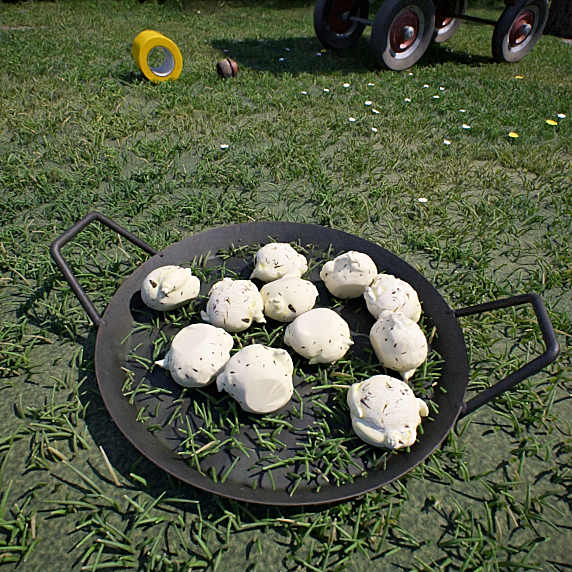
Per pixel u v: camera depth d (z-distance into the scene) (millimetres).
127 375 409
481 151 887
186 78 1216
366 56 1605
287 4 2725
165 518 311
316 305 503
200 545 289
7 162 748
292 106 1088
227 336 404
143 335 451
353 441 361
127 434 330
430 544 301
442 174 793
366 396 354
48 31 1698
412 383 420
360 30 1698
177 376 377
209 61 1416
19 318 455
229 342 402
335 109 1078
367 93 1223
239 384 348
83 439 352
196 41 1694
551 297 520
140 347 438
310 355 404
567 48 2056
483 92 1292
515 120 1083
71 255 547
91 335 433
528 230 664
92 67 1253
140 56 1147
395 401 346
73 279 413
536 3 1540
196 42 1678
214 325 442
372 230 639
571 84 1483
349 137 906
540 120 1094
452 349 432
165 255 524
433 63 1580
